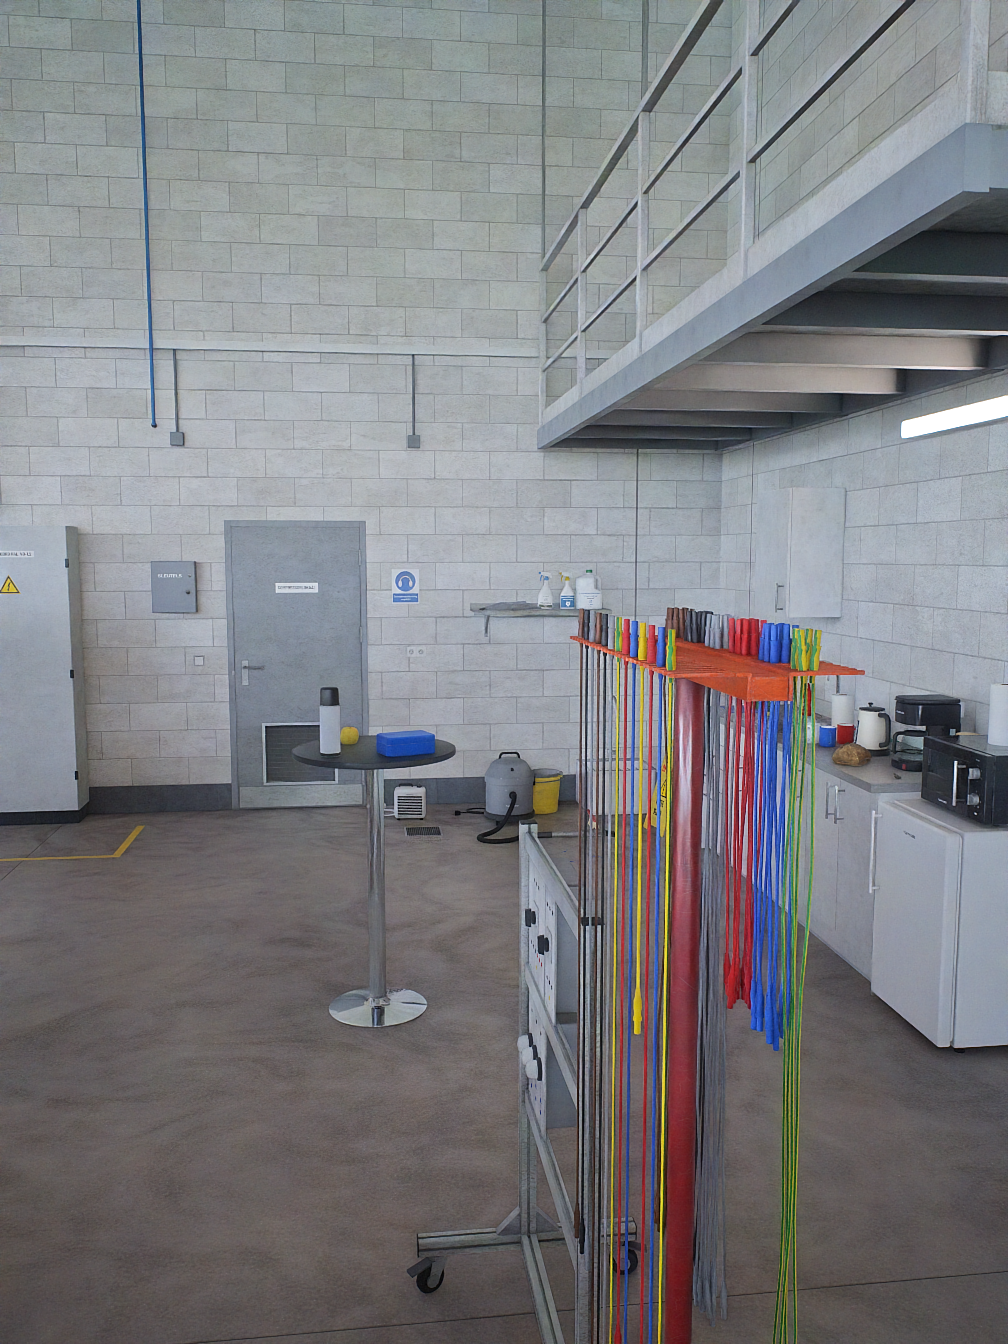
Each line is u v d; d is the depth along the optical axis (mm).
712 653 1397
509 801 7485
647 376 4952
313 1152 3420
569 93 7778
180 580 7726
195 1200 3166
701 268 8034
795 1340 1258
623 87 7820
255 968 4950
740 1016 4430
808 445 6641
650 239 7964
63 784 7557
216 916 5666
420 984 4764
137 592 7787
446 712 8164
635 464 8135
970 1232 3013
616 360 5654
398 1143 3473
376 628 8029
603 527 8157
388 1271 2851
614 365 5700
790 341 4515
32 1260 2896
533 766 8294
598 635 1519
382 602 8013
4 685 7435
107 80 7390
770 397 5976
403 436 7899
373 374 7824
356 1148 3443
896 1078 3903
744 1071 3957
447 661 8122
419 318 7821
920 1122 3599
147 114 7445
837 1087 3837
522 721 8245
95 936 5369
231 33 7454
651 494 8175
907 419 5440
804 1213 3101
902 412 5489
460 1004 4550
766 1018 1286
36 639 7427
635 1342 2592
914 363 4591
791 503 6105
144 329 7596
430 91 7658
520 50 7704
